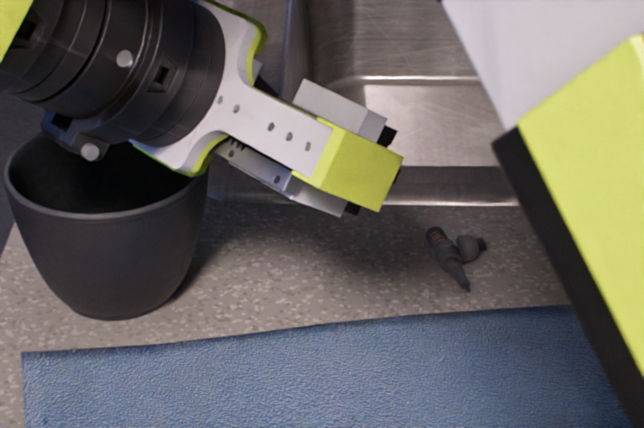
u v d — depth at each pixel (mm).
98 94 449
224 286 625
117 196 635
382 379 561
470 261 643
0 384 564
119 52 444
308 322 601
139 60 451
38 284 626
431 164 1063
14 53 415
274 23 874
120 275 570
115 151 627
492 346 580
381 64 1182
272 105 459
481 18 195
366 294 619
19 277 631
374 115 477
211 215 678
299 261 643
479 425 538
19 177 593
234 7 895
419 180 703
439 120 1126
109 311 590
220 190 692
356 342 582
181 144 485
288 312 607
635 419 189
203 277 631
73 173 624
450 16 201
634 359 186
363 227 668
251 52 482
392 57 1179
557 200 186
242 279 630
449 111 1140
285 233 664
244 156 478
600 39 176
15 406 552
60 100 448
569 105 178
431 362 571
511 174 195
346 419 541
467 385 558
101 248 558
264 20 878
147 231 559
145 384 558
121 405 547
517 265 640
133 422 538
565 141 181
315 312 607
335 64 1174
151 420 539
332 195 478
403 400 550
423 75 1186
